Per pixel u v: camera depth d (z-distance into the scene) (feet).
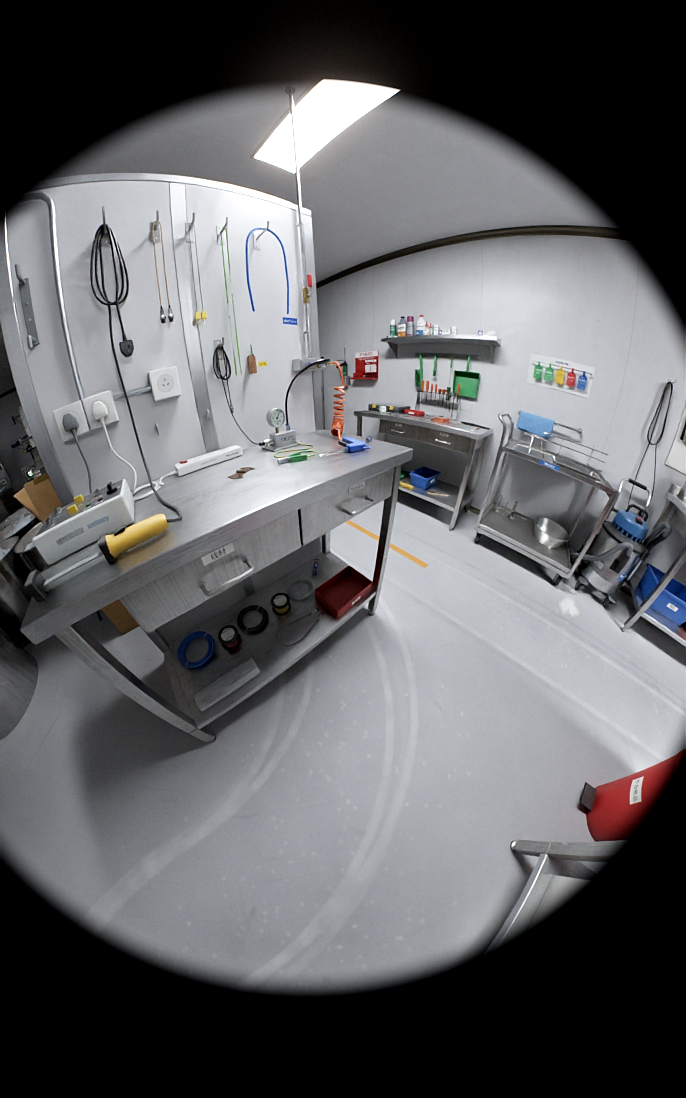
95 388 1.415
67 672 2.870
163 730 2.421
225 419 2.394
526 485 4.836
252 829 1.564
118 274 1.040
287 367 2.558
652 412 1.545
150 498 1.732
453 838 1.229
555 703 1.996
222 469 2.108
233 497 1.552
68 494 1.591
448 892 0.781
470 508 6.561
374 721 2.527
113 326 1.262
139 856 1.082
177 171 1.202
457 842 1.181
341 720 2.591
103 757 1.930
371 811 1.669
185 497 1.648
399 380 6.721
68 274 0.771
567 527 4.146
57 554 1.047
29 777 1.271
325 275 6.167
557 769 1.335
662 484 1.746
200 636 3.005
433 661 3.075
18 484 8.173
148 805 1.599
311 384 2.883
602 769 0.991
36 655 2.997
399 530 5.931
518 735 1.890
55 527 0.998
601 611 2.824
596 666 2.092
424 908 0.715
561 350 2.754
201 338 1.816
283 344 2.376
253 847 1.403
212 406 2.233
